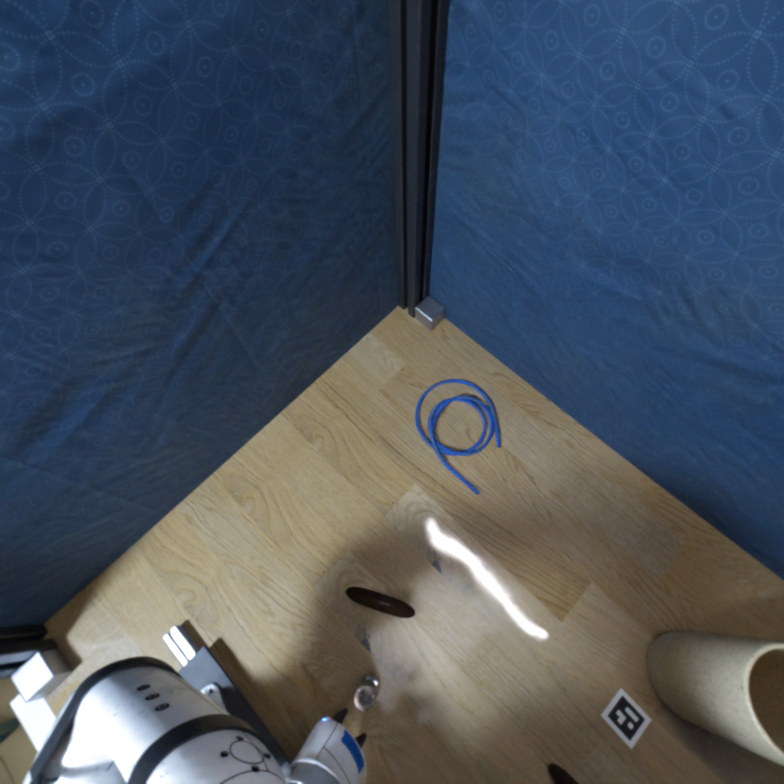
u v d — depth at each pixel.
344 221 0.614
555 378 0.760
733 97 0.354
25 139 0.321
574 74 0.419
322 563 0.728
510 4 0.420
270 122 0.442
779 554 0.674
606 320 0.590
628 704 0.654
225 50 0.375
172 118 0.377
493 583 0.712
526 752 0.636
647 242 0.477
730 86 0.352
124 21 0.320
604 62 0.397
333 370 0.851
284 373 0.747
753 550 0.708
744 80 0.344
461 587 0.711
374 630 0.692
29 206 0.345
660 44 0.363
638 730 0.644
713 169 0.393
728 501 0.669
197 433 0.676
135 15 0.322
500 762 0.633
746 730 0.493
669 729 0.644
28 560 0.591
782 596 0.701
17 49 0.294
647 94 0.390
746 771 0.630
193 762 0.287
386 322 0.887
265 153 0.459
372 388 0.836
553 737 0.642
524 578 0.714
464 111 0.529
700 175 0.403
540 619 0.693
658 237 0.465
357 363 0.856
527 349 0.760
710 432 0.599
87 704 0.382
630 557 0.722
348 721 0.652
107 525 0.662
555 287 0.615
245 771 0.285
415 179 0.601
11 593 0.610
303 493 0.769
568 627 0.689
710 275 0.455
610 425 0.741
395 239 0.737
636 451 0.741
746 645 0.517
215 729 0.313
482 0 0.435
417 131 0.542
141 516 0.710
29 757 1.424
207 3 0.348
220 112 0.401
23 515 0.535
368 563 0.726
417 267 0.761
